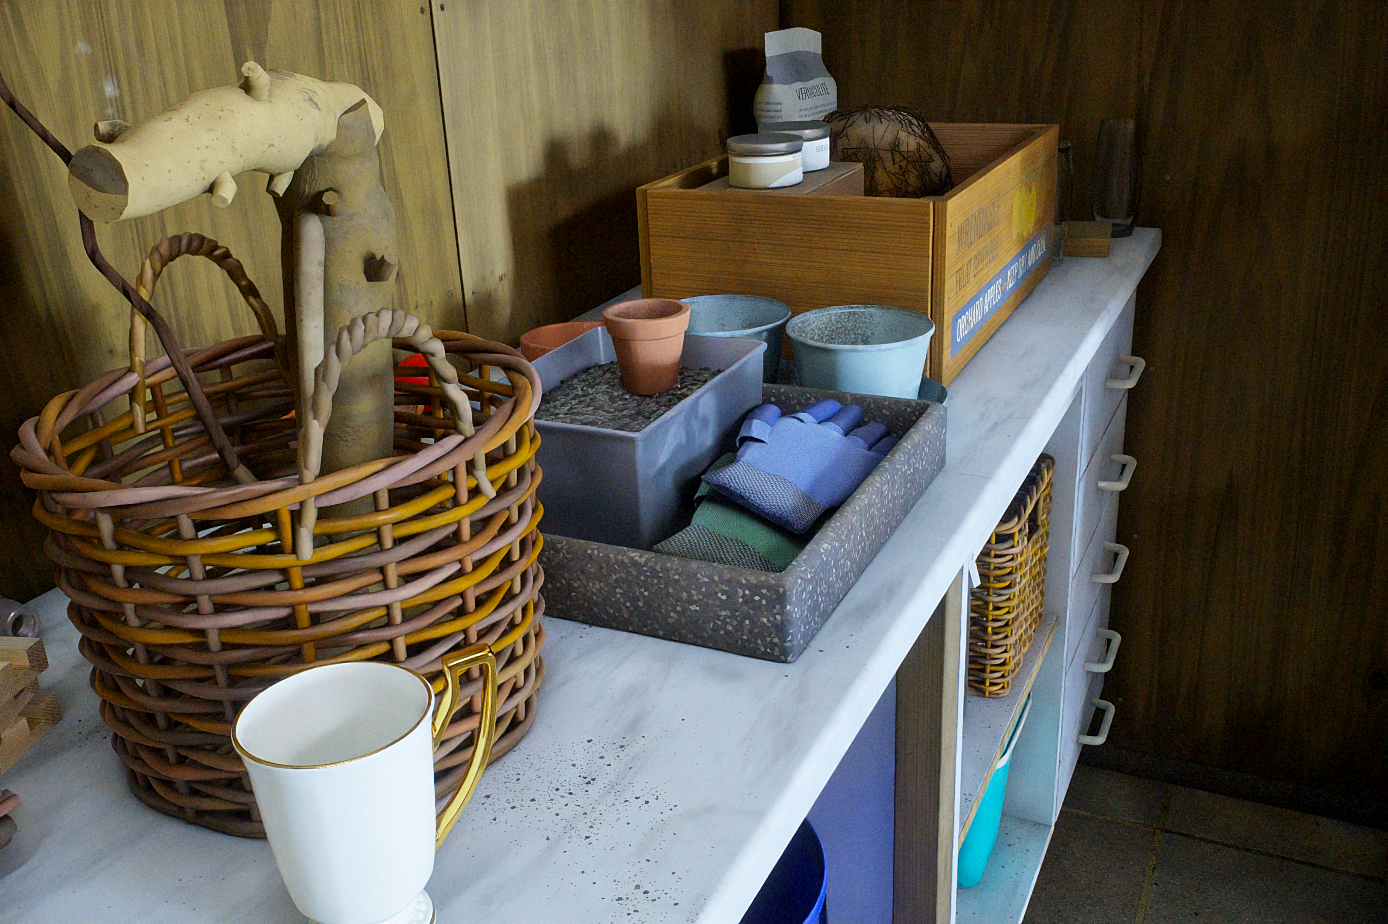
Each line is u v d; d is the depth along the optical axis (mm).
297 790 543
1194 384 1982
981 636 1520
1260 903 1956
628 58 1646
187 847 682
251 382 835
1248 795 2197
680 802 699
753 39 1979
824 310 1256
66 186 941
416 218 1305
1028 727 1813
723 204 1309
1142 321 1982
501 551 704
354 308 751
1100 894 1988
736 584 818
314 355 731
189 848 681
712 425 983
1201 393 1982
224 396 835
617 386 1050
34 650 770
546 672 829
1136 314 1982
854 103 2055
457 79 1337
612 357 1120
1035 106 1939
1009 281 1491
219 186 640
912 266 1246
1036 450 1380
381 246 751
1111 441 1913
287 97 672
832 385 1167
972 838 1696
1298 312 1882
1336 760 2094
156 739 667
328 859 558
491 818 693
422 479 633
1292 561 2012
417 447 856
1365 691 2035
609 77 1609
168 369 800
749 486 919
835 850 1312
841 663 824
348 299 747
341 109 719
